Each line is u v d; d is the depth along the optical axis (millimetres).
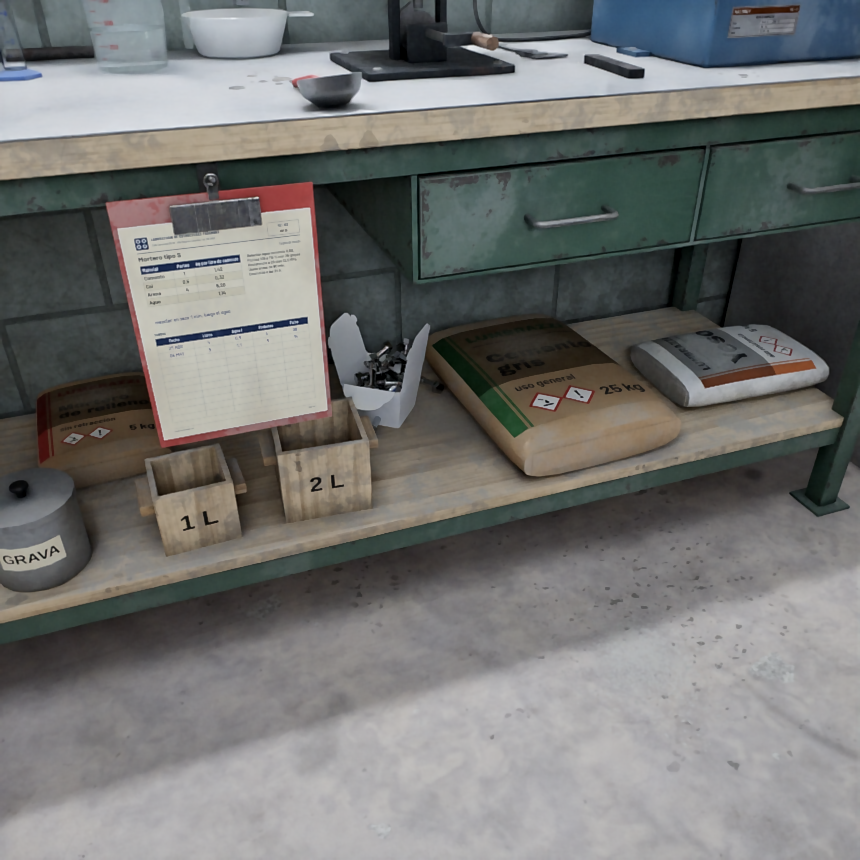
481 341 1631
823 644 1348
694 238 1192
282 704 1250
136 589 1178
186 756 1172
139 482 1228
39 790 1127
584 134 1040
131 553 1221
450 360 1593
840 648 1341
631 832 1071
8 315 1511
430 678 1291
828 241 1744
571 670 1304
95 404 1469
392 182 1068
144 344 946
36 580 1138
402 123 921
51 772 1151
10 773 1150
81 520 1182
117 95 996
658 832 1071
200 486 1302
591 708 1241
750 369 1574
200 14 1319
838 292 1745
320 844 1059
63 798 1117
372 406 1442
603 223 1118
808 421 1535
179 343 960
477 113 946
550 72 1135
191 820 1088
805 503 1666
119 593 1171
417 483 1370
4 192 844
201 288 935
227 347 984
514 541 1577
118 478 1377
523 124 973
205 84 1062
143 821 1087
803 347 1664
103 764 1162
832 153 1193
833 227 1724
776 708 1239
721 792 1120
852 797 1112
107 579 1172
